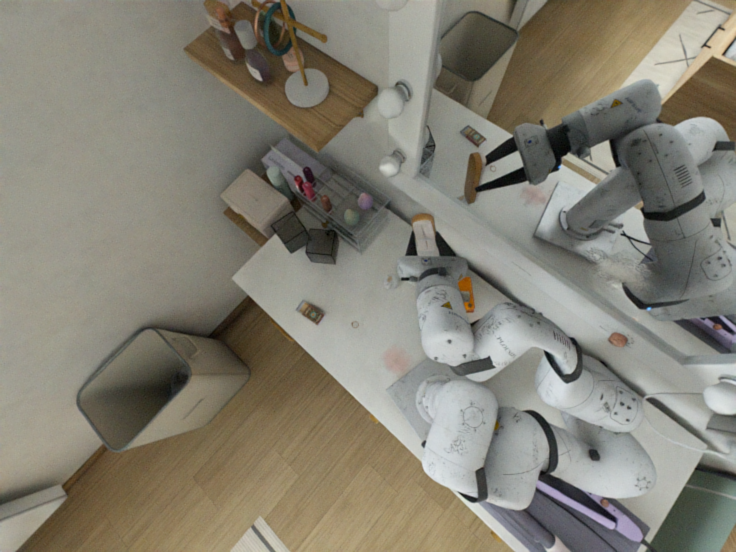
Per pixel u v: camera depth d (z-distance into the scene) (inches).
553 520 28.25
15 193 25.79
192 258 46.45
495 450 20.87
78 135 26.52
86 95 25.25
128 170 31.46
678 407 29.19
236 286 60.59
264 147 43.31
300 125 23.34
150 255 40.24
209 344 57.92
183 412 48.94
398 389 31.97
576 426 24.14
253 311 67.32
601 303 23.25
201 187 39.54
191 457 60.14
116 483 59.88
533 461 20.08
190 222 41.80
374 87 23.80
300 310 35.50
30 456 47.05
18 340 34.03
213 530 56.44
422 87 18.68
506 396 31.52
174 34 27.14
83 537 57.74
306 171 32.48
